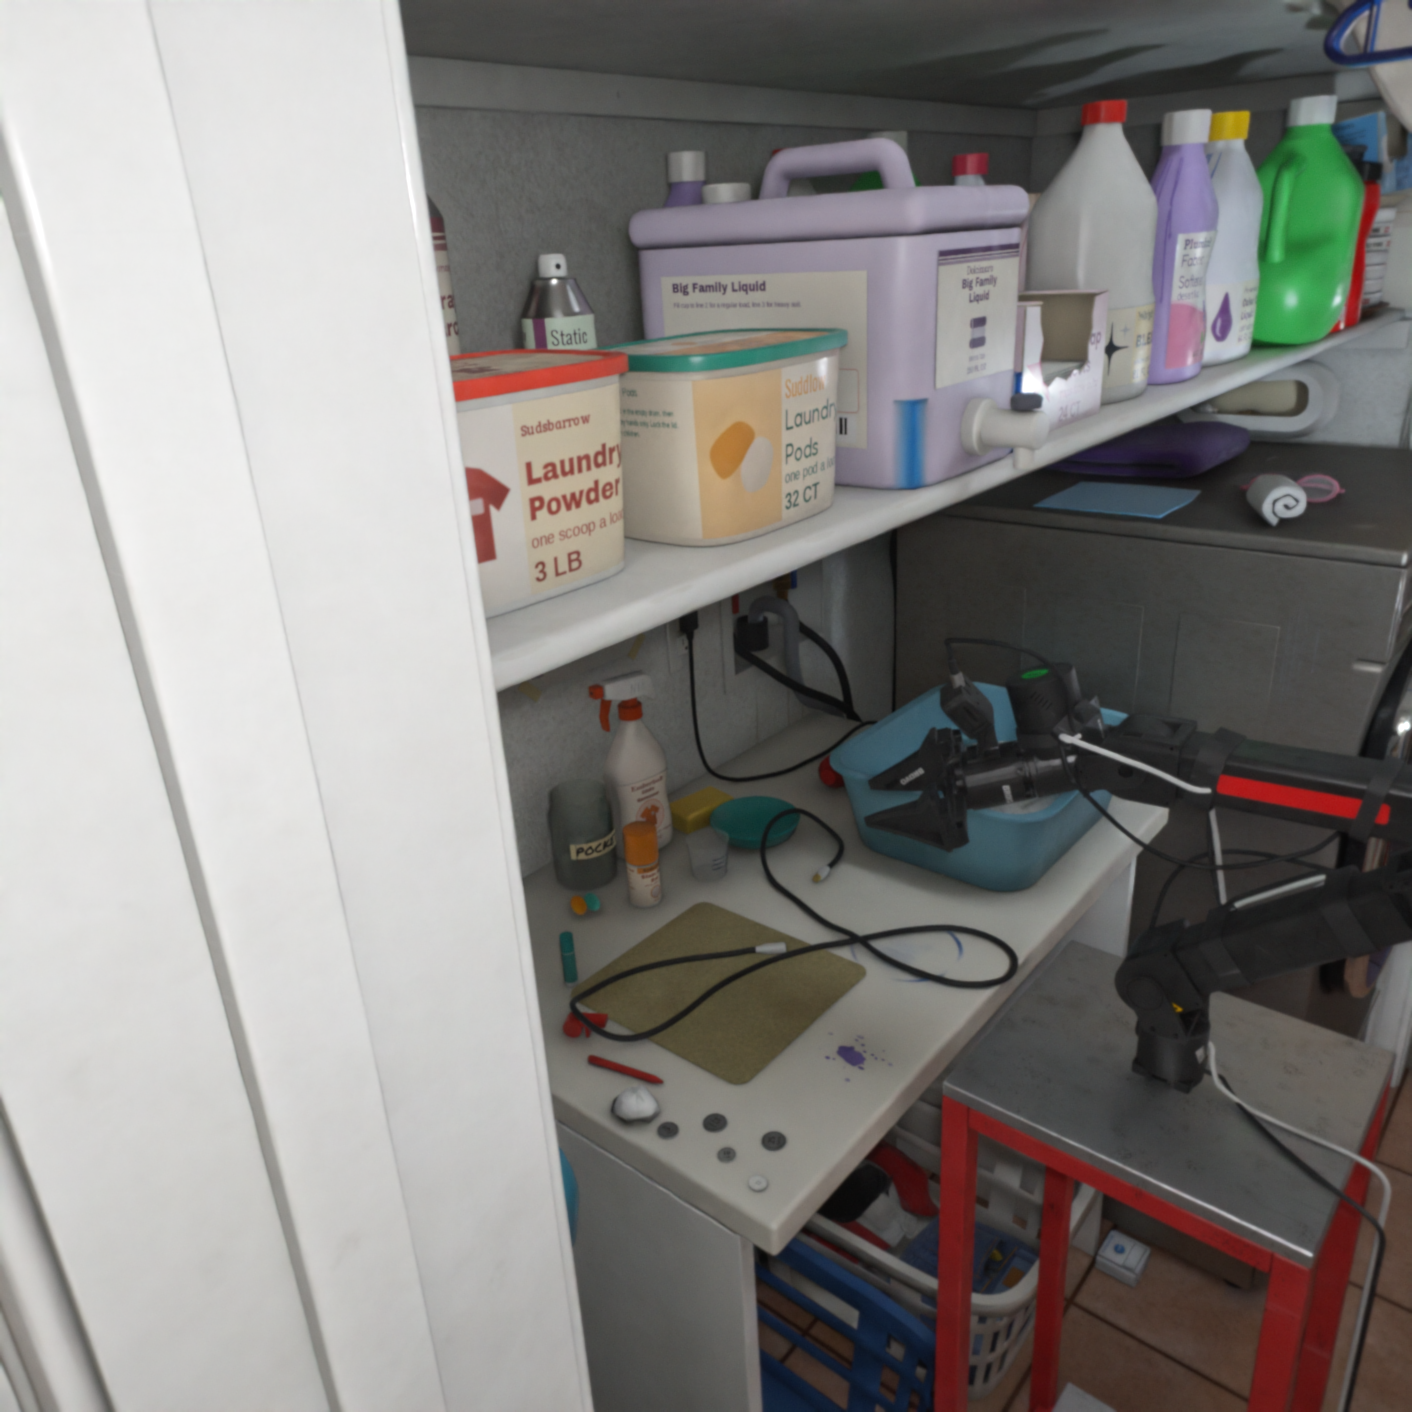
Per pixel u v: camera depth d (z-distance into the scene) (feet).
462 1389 1.253
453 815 1.068
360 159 0.862
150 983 0.871
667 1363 3.861
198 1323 0.970
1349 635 4.783
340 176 0.853
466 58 3.913
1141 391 3.803
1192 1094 3.452
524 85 4.134
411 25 3.299
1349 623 4.767
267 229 0.819
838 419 2.700
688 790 5.761
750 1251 3.398
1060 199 3.500
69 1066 0.836
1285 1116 3.351
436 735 1.033
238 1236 0.982
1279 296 4.720
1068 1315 6.242
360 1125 1.014
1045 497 5.766
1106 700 5.583
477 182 4.135
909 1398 5.323
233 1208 0.972
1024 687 3.287
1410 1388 5.782
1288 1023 3.728
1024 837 4.531
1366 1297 3.312
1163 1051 3.443
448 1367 1.227
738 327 2.798
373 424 0.917
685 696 5.686
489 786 1.096
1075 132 6.969
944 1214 3.751
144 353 0.738
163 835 0.853
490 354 2.221
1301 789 2.951
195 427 0.773
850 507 2.555
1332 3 4.015
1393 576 4.606
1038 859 4.662
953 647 6.049
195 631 0.802
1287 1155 3.215
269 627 0.845
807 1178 3.362
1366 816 2.869
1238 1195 3.094
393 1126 1.093
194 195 0.776
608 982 4.259
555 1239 1.325
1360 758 2.971
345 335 0.882
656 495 2.293
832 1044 3.906
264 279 0.825
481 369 1.956
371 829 0.999
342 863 0.983
